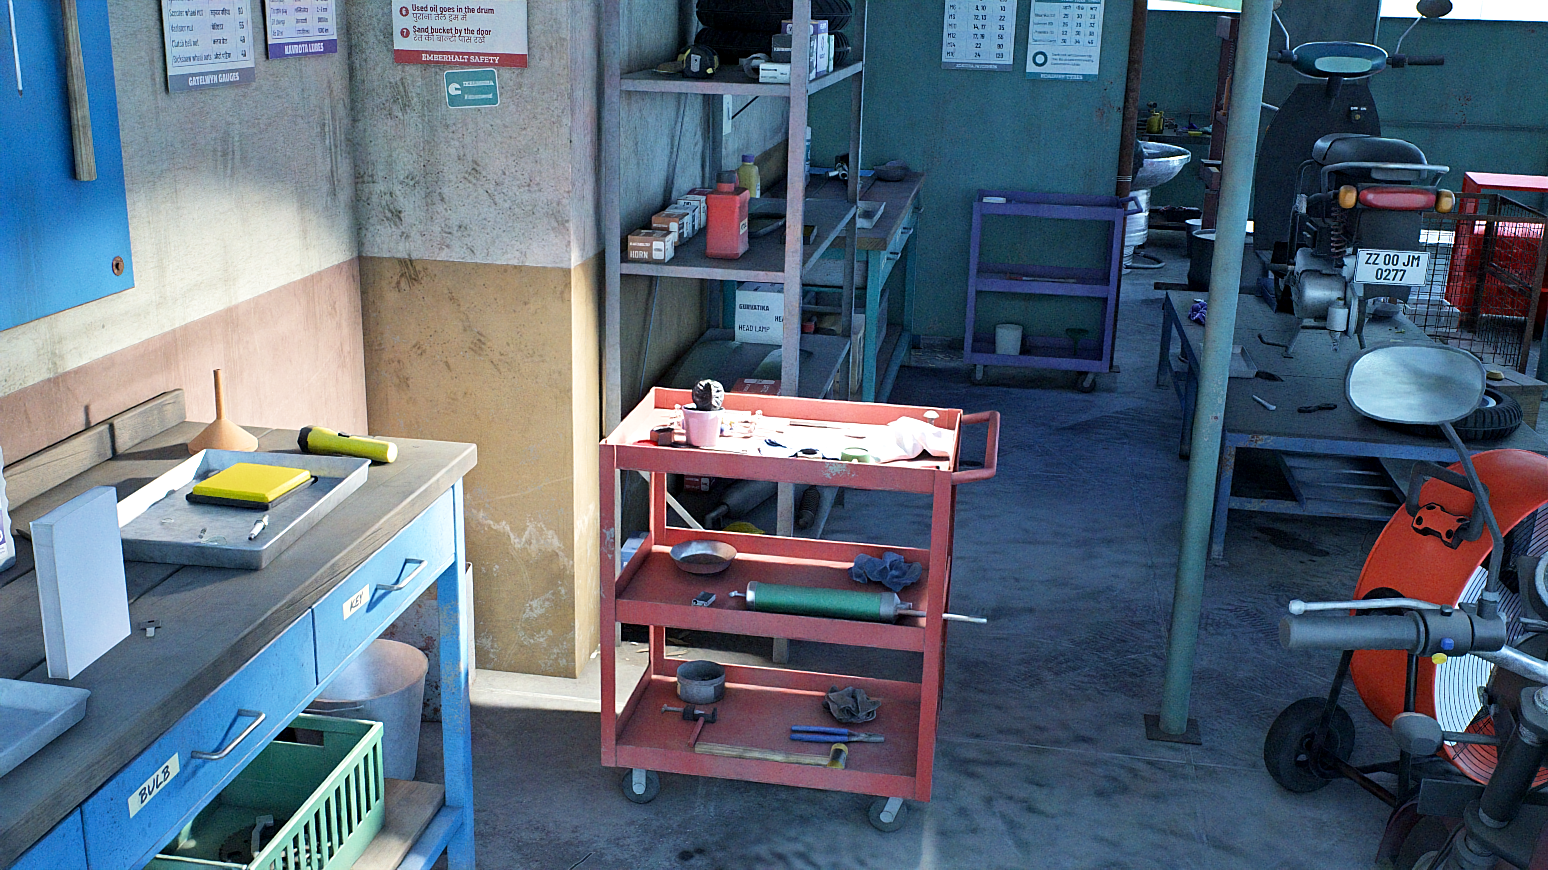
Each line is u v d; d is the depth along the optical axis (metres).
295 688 2.029
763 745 3.102
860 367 5.595
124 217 2.461
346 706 2.928
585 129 3.336
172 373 2.670
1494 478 2.926
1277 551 4.562
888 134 6.563
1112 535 4.656
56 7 2.251
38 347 2.297
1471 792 1.739
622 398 3.837
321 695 3.162
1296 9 10.033
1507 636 3.012
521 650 3.608
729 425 3.053
